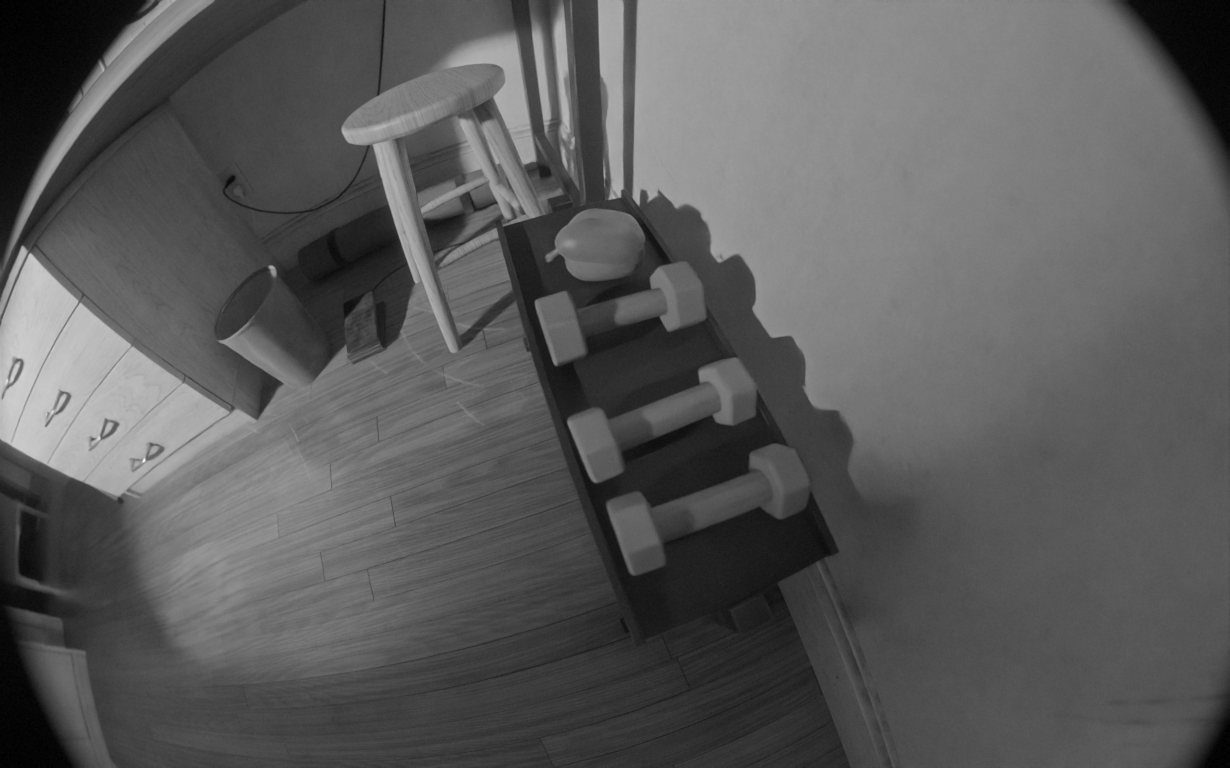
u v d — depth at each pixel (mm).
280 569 513
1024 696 143
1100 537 99
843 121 177
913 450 242
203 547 502
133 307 257
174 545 488
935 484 227
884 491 287
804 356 341
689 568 284
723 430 329
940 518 228
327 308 751
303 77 399
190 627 421
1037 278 111
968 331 166
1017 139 84
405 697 454
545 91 748
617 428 285
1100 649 89
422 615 511
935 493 228
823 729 452
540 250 411
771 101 222
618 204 449
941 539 230
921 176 150
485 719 454
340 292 771
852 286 247
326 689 438
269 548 525
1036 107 64
